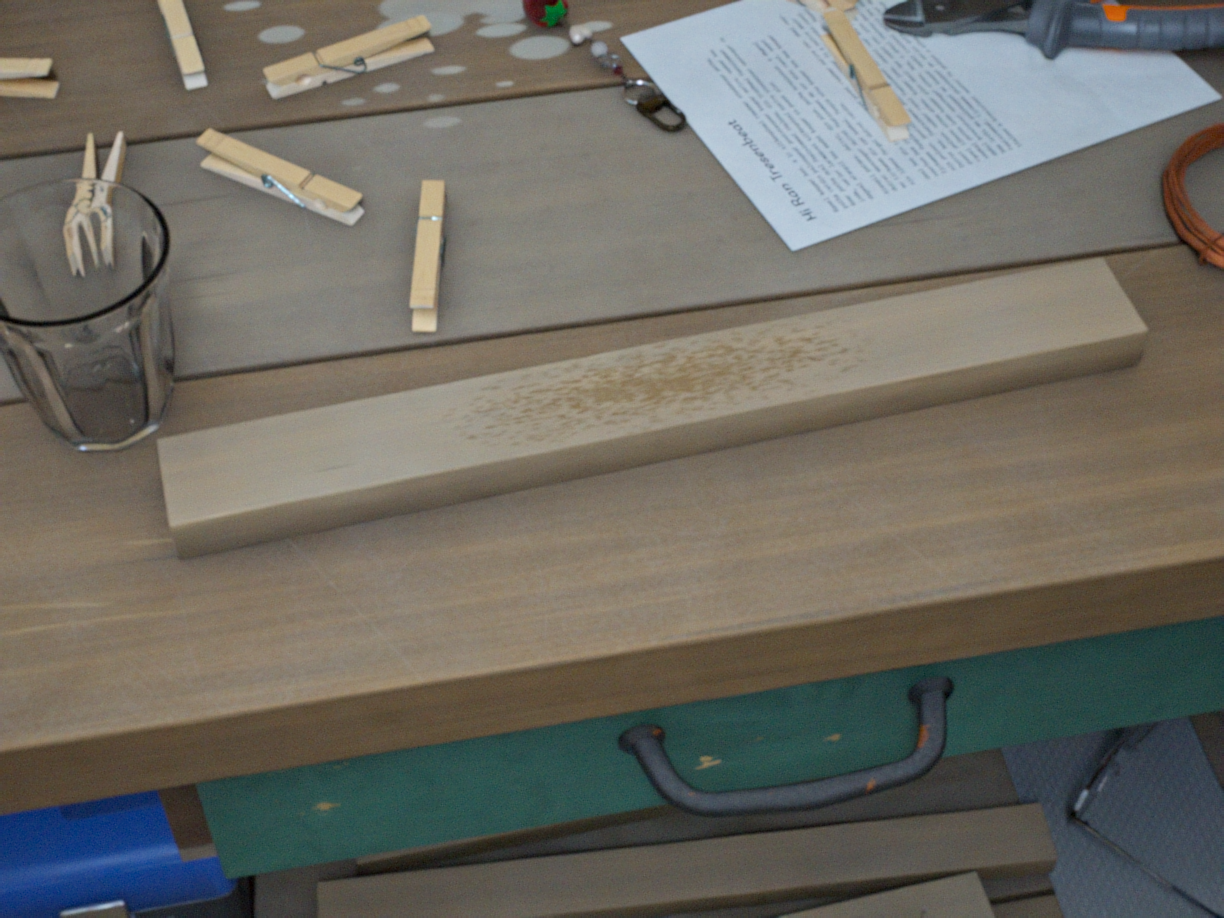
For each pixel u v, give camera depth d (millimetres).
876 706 814
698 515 732
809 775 850
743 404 740
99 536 724
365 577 712
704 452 752
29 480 742
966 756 1400
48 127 880
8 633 695
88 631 696
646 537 725
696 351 759
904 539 725
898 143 874
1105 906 1321
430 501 729
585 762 803
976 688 819
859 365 754
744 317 802
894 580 713
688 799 772
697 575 714
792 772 845
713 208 846
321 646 692
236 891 1200
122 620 699
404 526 728
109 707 675
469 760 784
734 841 1329
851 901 1300
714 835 1357
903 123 867
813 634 707
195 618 700
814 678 731
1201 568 725
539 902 1298
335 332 796
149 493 738
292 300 808
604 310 805
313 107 890
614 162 866
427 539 724
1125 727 1414
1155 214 845
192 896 1181
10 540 723
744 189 853
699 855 1322
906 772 781
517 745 782
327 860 824
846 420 760
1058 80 904
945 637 727
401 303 807
